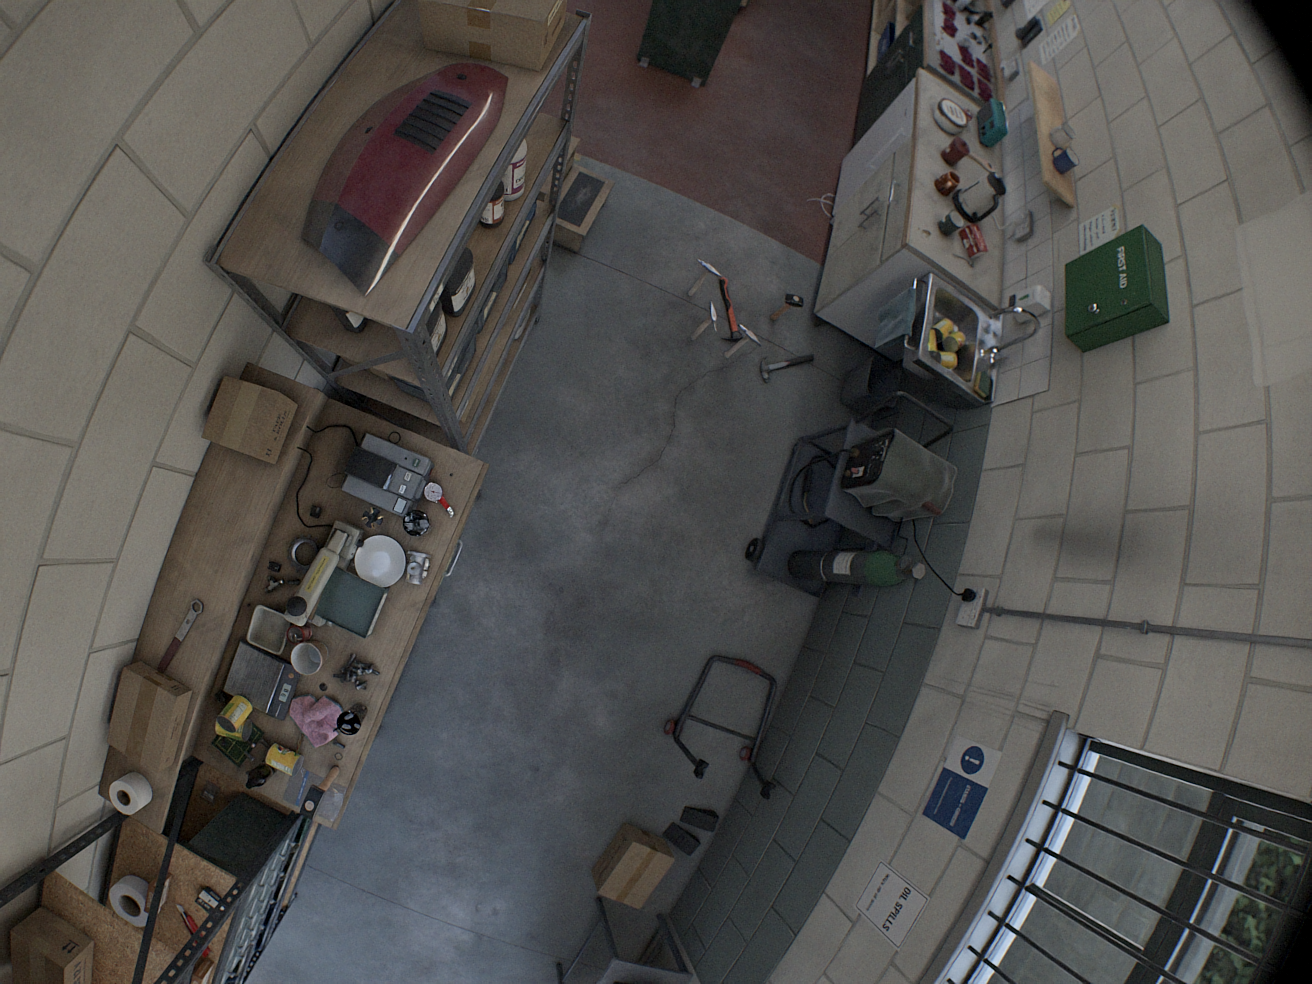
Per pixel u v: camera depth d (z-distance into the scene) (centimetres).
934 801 130.1
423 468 152.6
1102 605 97.5
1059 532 120.7
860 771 171.1
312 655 161.3
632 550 253.8
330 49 85.2
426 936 240.2
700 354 260.2
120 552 96.9
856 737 182.5
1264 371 54.8
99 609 95.3
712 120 270.5
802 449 246.7
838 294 227.1
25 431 63.0
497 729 248.2
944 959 92.9
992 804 108.7
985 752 119.7
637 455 256.7
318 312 121.1
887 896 127.1
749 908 188.0
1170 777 65.2
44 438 67.3
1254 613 51.7
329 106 87.6
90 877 113.0
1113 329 105.4
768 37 277.0
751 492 255.7
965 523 167.3
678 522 254.7
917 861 124.3
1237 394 63.3
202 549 113.9
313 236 82.4
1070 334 120.6
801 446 246.8
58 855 91.5
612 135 269.0
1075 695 96.8
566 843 244.2
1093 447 113.5
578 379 259.1
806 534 244.0
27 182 45.6
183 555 113.8
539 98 87.7
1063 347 132.8
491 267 122.0
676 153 268.4
